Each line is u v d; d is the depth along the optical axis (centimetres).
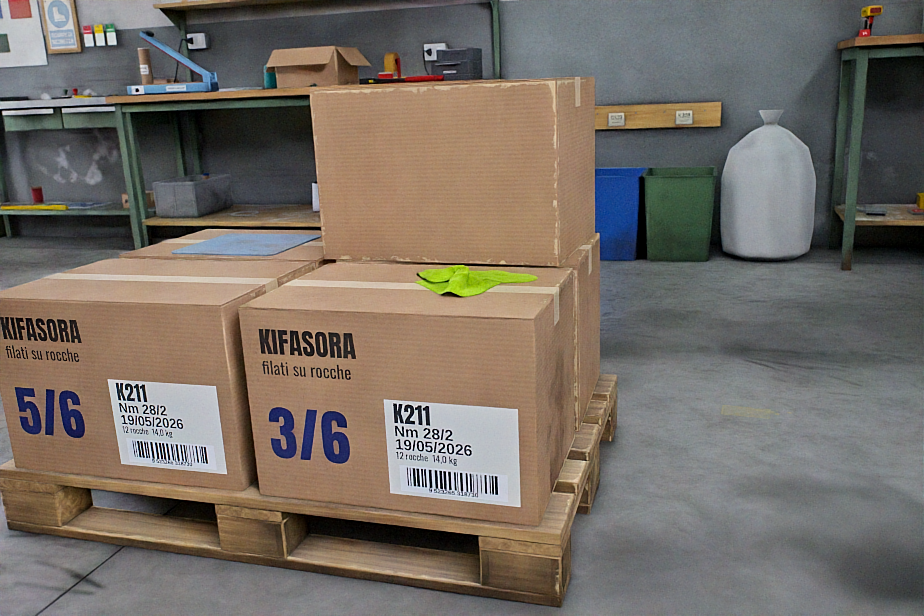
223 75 497.8
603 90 436.2
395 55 430.6
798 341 277.5
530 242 168.0
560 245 167.4
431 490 145.6
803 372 248.9
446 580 148.4
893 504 171.7
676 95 426.4
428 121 168.8
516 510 141.8
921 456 192.2
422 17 453.9
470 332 135.6
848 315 304.2
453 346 137.2
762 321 301.6
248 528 158.0
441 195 172.0
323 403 147.5
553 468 152.5
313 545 161.7
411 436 143.9
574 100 172.9
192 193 460.3
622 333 294.7
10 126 492.3
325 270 174.1
